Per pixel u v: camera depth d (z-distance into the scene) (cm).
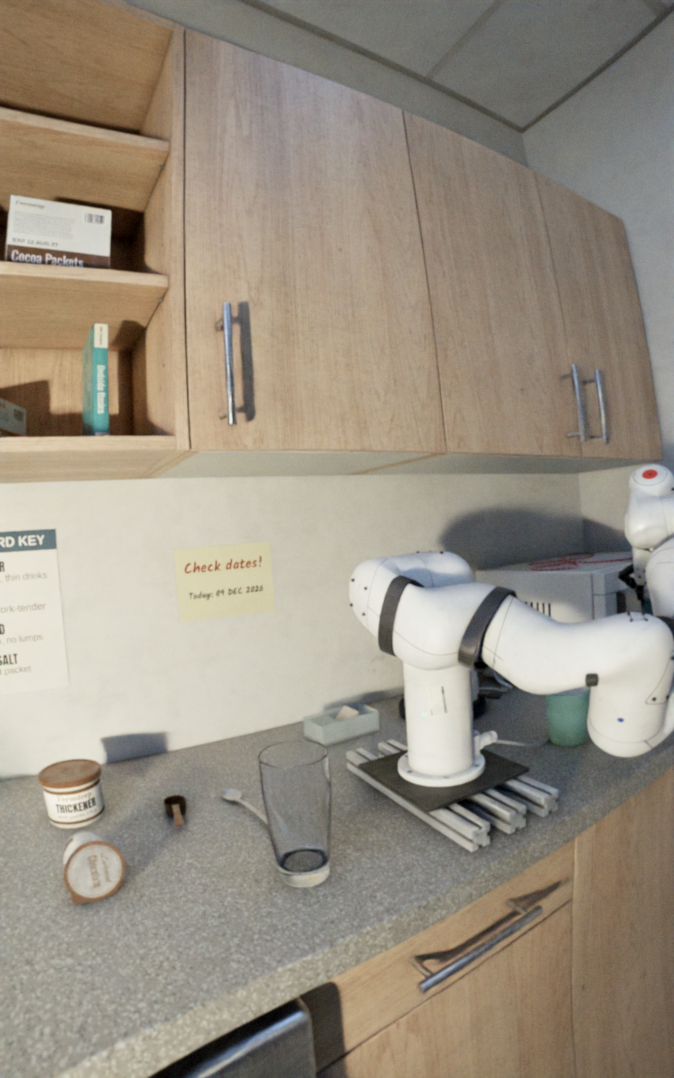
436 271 95.3
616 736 51.1
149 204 83.5
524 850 56.9
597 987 70.8
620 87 135.4
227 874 56.2
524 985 62.2
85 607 91.8
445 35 127.5
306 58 123.3
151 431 82.2
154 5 102.8
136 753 94.1
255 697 106.8
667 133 125.9
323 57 126.2
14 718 83.9
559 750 81.8
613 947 73.3
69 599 90.5
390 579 64.9
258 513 109.8
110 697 92.7
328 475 118.5
